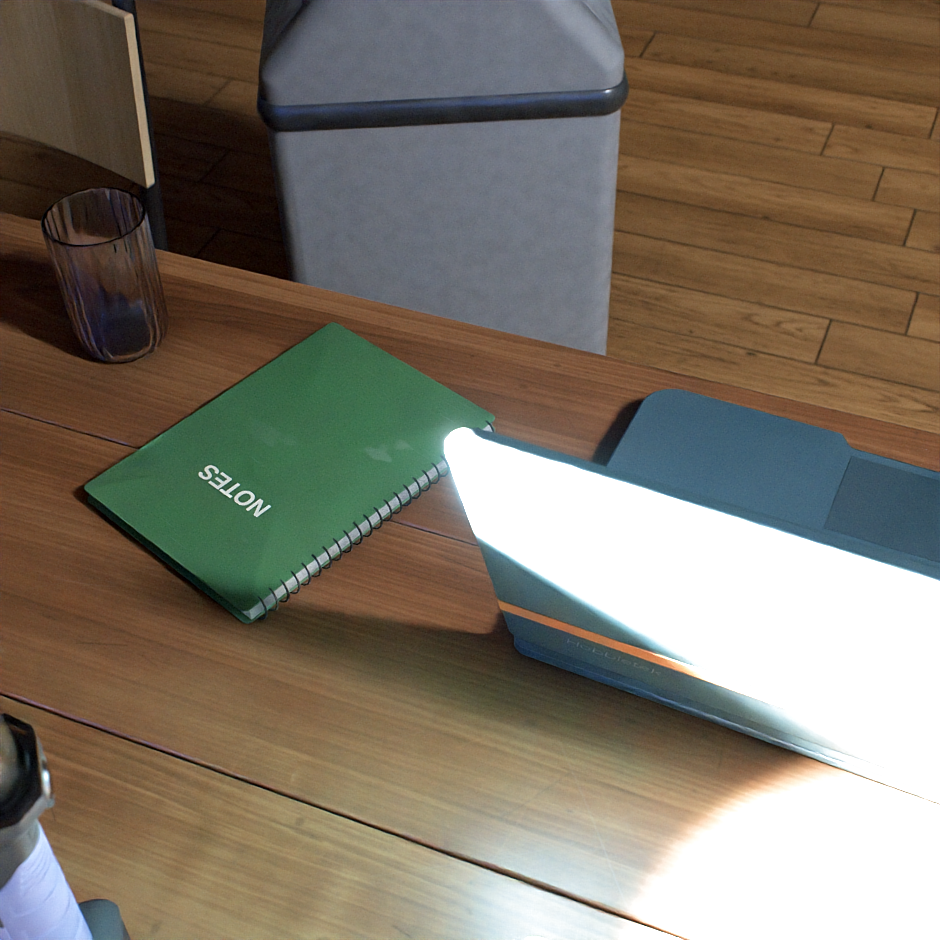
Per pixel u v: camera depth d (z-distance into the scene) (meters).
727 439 0.829
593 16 1.365
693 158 2.434
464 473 0.564
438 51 1.351
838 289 2.160
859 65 2.644
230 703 0.724
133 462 0.838
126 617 0.767
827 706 0.625
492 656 0.741
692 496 0.504
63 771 0.698
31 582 0.788
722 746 0.697
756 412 0.845
